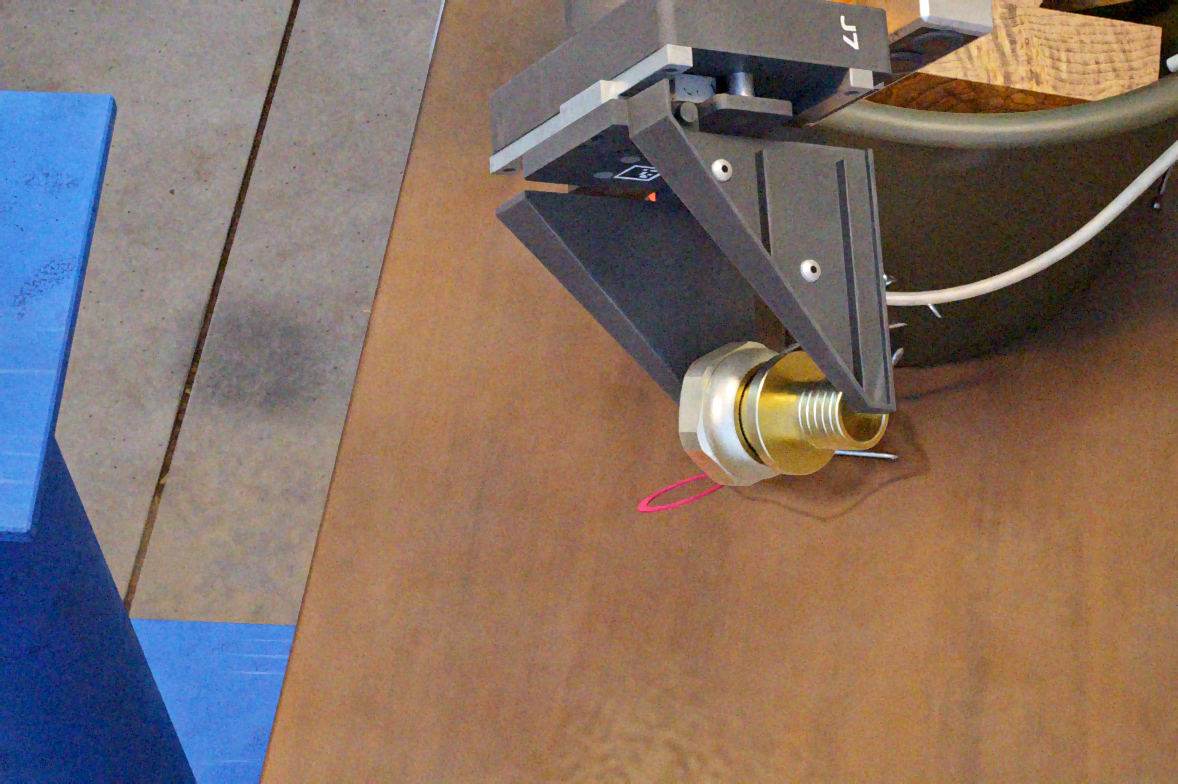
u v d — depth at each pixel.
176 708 1.857
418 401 0.995
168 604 1.918
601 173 0.629
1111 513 0.966
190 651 1.882
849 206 0.610
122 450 1.994
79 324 2.060
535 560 0.956
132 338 2.052
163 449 1.994
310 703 0.923
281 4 2.250
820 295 0.604
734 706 0.922
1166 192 1.051
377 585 0.950
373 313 1.021
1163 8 0.999
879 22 0.609
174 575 1.932
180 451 1.993
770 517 0.966
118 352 2.045
